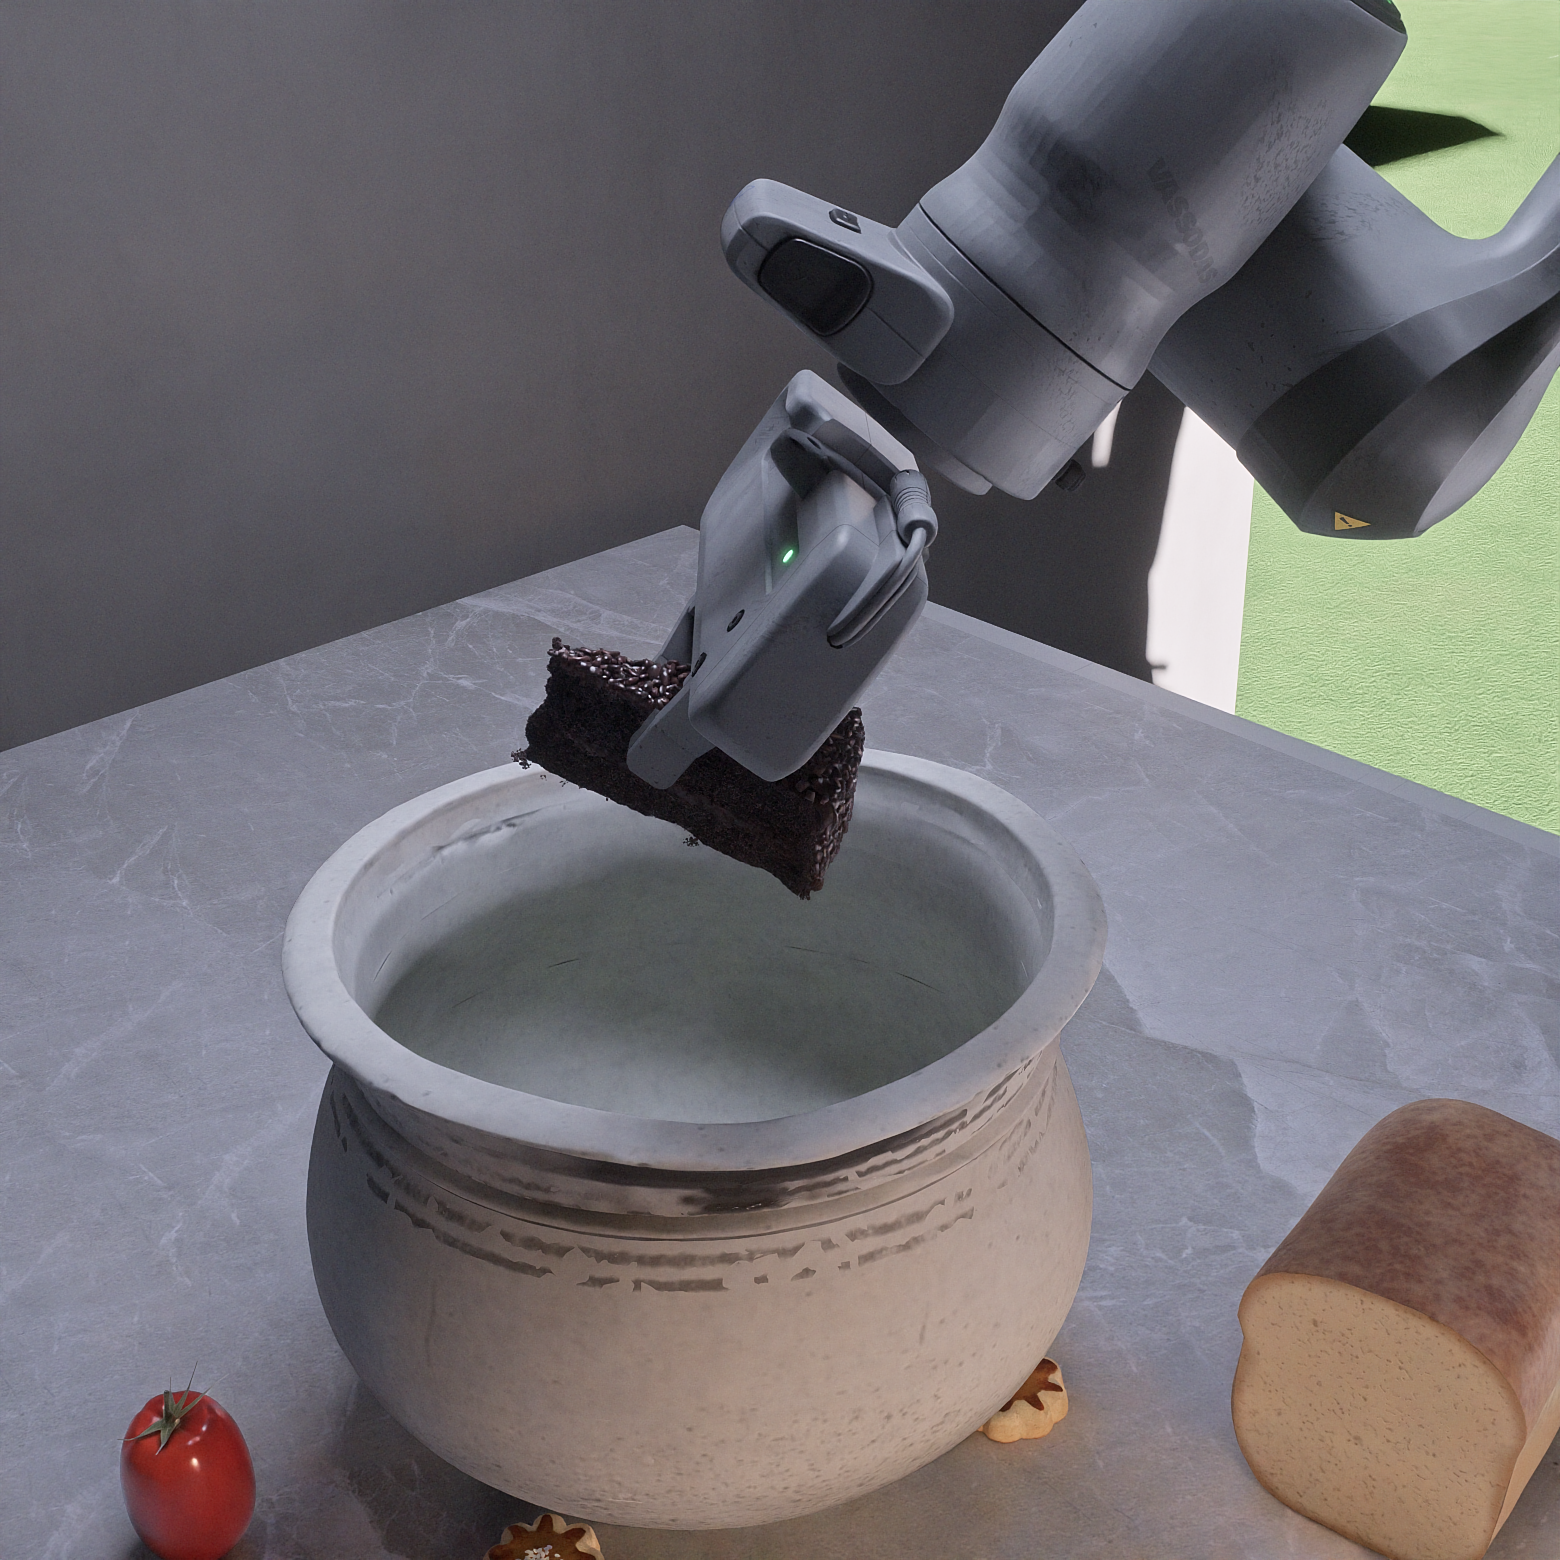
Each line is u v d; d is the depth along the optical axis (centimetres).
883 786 85.6
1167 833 129.1
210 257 158.6
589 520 193.0
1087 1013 111.5
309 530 172.7
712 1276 66.0
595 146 179.3
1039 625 245.5
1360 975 114.0
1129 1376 87.2
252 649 172.8
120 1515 82.0
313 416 169.3
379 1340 70.8
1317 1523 79.8
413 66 164.9
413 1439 85.1
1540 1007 110.7
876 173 203.0
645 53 179.6
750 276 59.5
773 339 201.1
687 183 187.5
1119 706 145.7
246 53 155.1
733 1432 66.9
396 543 179.1
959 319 59.3
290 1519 81.5
